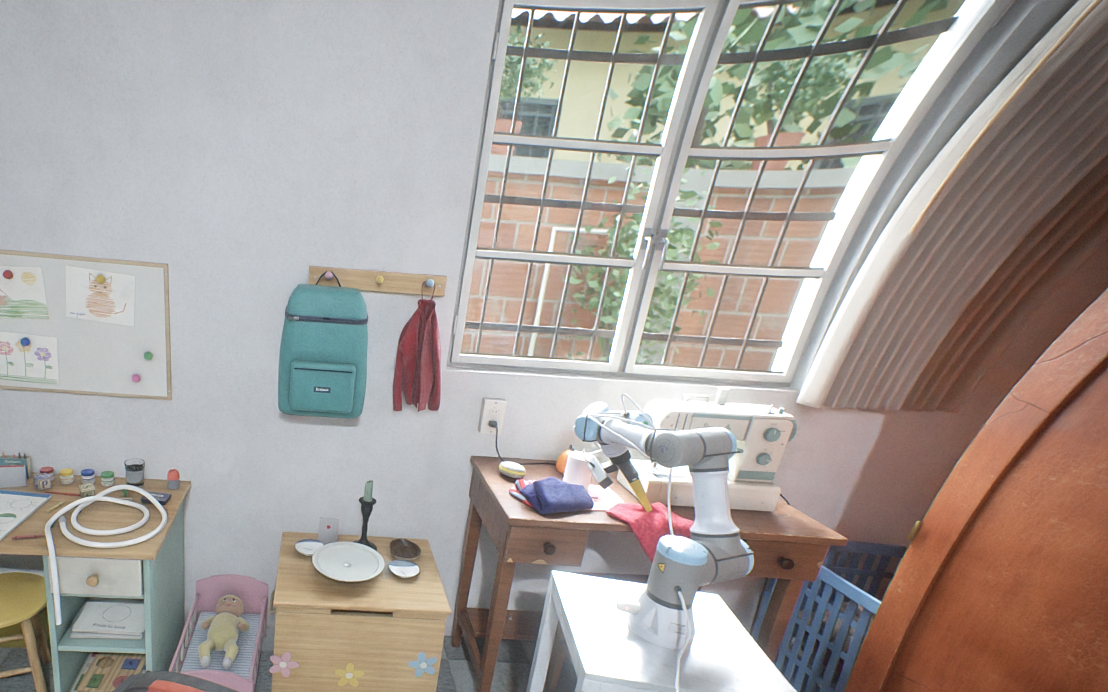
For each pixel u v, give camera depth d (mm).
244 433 2058
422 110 1752
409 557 2017
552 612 1556
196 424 2042
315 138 1767
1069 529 1458
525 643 2359
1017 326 1939
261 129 1754
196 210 1820
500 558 1784
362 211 1835
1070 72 1734
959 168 1786
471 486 2114
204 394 2008
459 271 1903
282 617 1797
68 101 1718
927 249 1864
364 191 1817
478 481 2033
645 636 1321
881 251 1875
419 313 1880
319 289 1756
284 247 1862
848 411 2103
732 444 1338
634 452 2128
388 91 1733
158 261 1865
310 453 2091
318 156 1782
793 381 2107
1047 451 1481
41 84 1704
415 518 2188
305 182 1804
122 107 1726
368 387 2018
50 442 2047
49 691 1957
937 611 1617
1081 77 1743
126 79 1704
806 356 2065
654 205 1885
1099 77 1749
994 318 1937
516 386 2034
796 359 2064
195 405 2020
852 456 2158
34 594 1869
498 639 1858
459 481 2145
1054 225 1867
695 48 1756
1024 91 1741
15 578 1937
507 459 2076
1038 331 2036
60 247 1843
